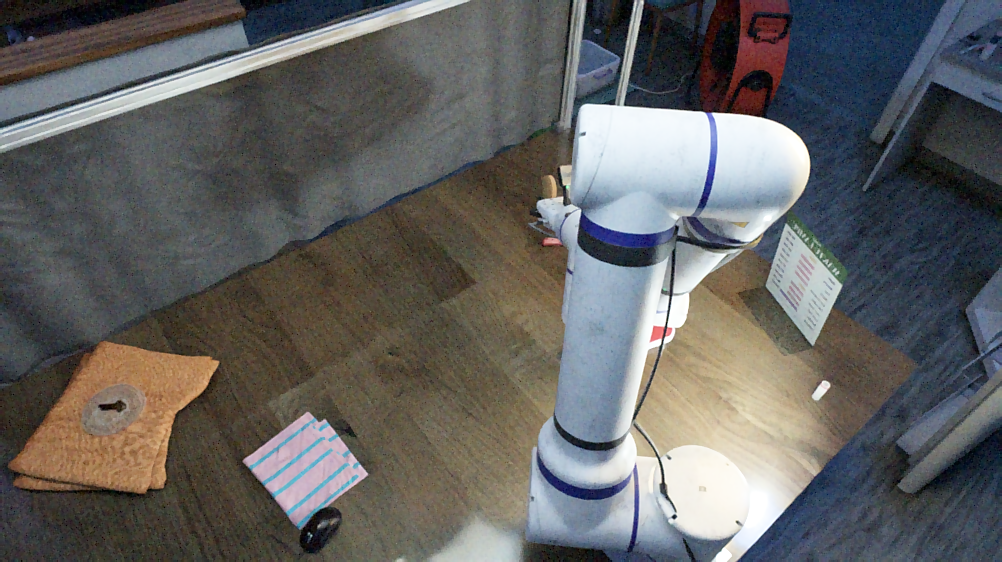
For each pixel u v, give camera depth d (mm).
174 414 1336
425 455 1302
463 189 1896
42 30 3786
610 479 902
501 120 1968
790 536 1919
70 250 1322
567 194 1289
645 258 713
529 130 2071
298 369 1441
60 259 1319
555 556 1168
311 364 1451
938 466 1870
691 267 913
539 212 1368
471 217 1810
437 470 1280
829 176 3159
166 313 1545
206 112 1324
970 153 3027
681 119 661
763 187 650
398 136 1721
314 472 1267
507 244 1736
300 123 1502
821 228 2889
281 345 1486
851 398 1417
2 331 1328
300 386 1410
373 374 1436
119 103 1156
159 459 1266
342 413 1365
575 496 918
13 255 1238
